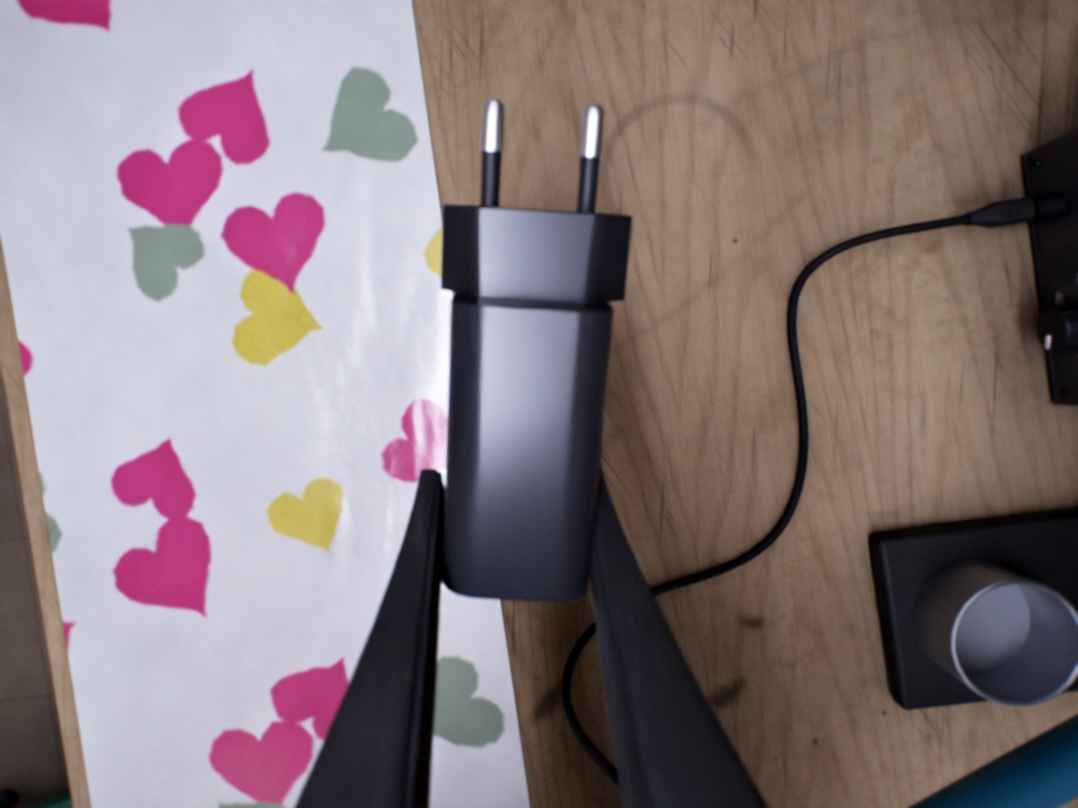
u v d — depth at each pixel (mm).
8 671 1282
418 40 316
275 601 327
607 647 110
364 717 99
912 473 312
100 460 329
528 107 315
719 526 317
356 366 322
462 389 117
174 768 332
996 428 309
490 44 315
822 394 313
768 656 318
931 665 299
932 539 298
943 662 281
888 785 317
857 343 311
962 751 315
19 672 1281
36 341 328
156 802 333
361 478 323
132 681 332
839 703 317
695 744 94
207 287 324
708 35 310
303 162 320
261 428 325
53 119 325
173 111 322
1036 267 303
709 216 312
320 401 323
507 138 316
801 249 311
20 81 325
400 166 318
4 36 325
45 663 1278
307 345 322
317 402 323
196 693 330
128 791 333
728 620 318
